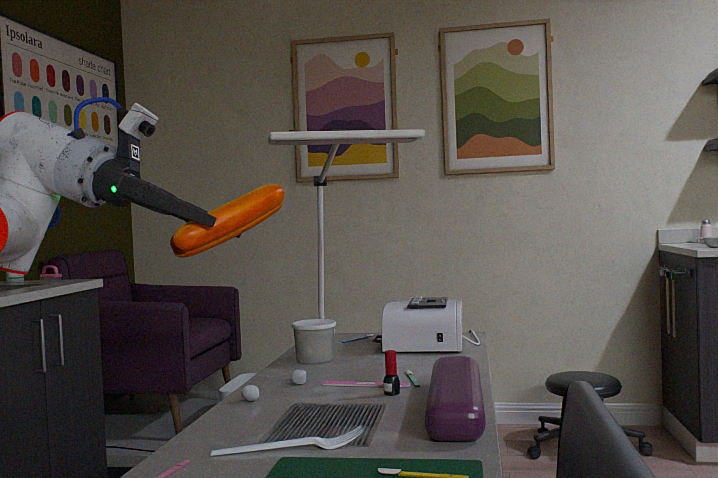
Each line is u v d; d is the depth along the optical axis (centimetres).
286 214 357.5
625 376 331.9
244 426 107.6
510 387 341.5
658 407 329.1
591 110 329.5
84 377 236.2
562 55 330.7
